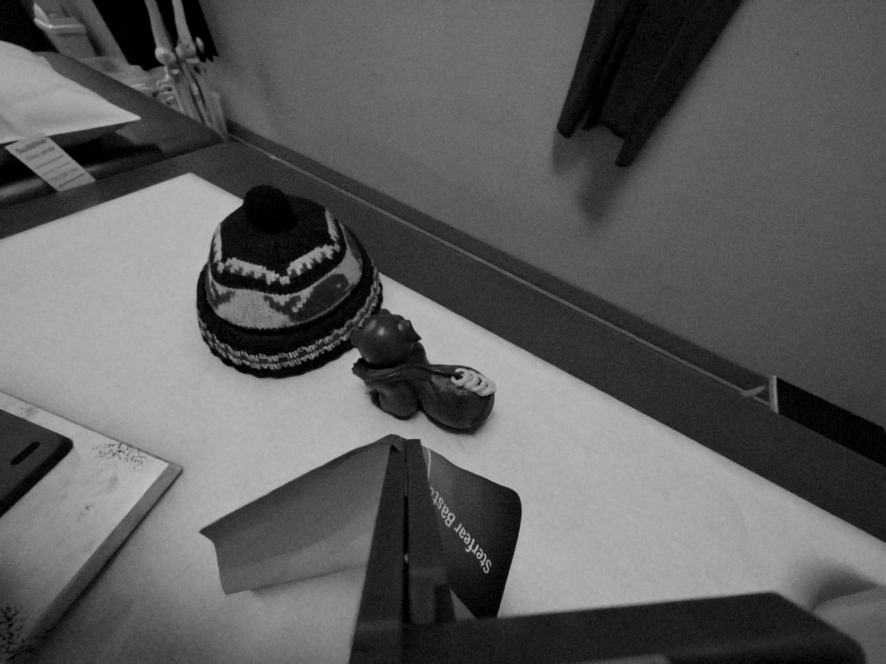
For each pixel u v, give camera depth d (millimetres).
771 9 685
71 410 250
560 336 358
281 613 191
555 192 1172
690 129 870
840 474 290
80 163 474
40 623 169
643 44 746
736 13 713
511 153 1174
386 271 392
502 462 260
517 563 219
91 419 247
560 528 235
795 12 671
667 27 716
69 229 377
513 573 215
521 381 311
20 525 191
